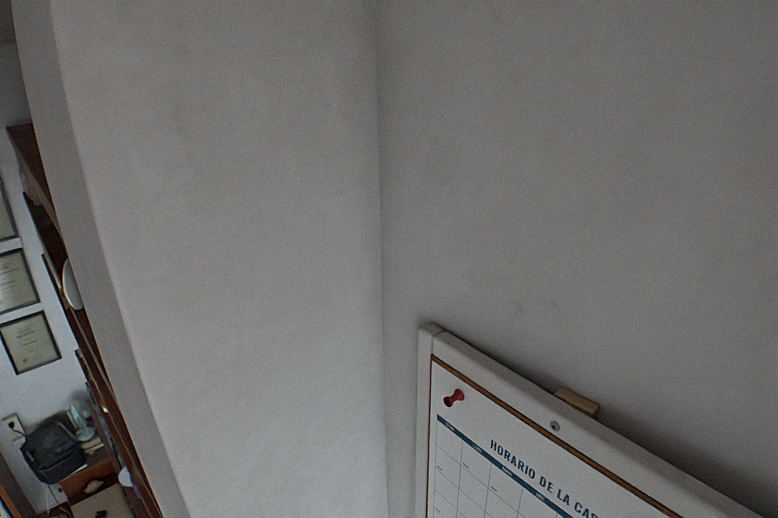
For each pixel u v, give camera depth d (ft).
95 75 0.674
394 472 1.573
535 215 0.868
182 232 0.857
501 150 0.880
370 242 1.217
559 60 0.742
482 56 0.847
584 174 0.773
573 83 0.738
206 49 0.784
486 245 0.977
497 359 1.053
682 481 0.697
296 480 1.292
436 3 0.883
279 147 0.948
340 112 1.028
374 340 1.350
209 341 0.967
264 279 1.019
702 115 0.612
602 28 0.675
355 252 1.190
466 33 0.856
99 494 6.401
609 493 0.796
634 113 0.682
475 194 0.958
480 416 1.039
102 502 6.274
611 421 0.874
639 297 0.764
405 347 1.305
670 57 0.618
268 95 0.896
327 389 1.271
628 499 0.764
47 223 4.387
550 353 0.937
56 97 0.743
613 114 0.706
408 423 1.412
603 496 0.809
